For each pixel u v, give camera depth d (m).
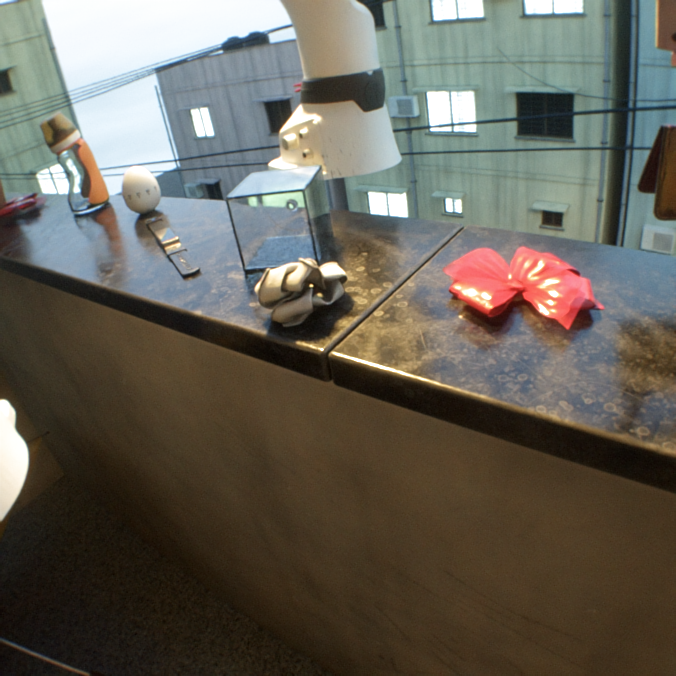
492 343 0.339
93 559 1.291
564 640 0.414
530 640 0.448
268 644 1.042
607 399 0.276
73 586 1.221
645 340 0.313
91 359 0.747
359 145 0.695
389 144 0.718
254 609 1.015
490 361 0.324
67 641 1.084
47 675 1.008
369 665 0.786
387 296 0.419
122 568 1.258
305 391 0.438
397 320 0.382
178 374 0.576
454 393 0.307
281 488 0.577
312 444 0.480
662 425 0.252
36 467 1.505
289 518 0.613
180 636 1.079
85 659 1.042
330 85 0.652
